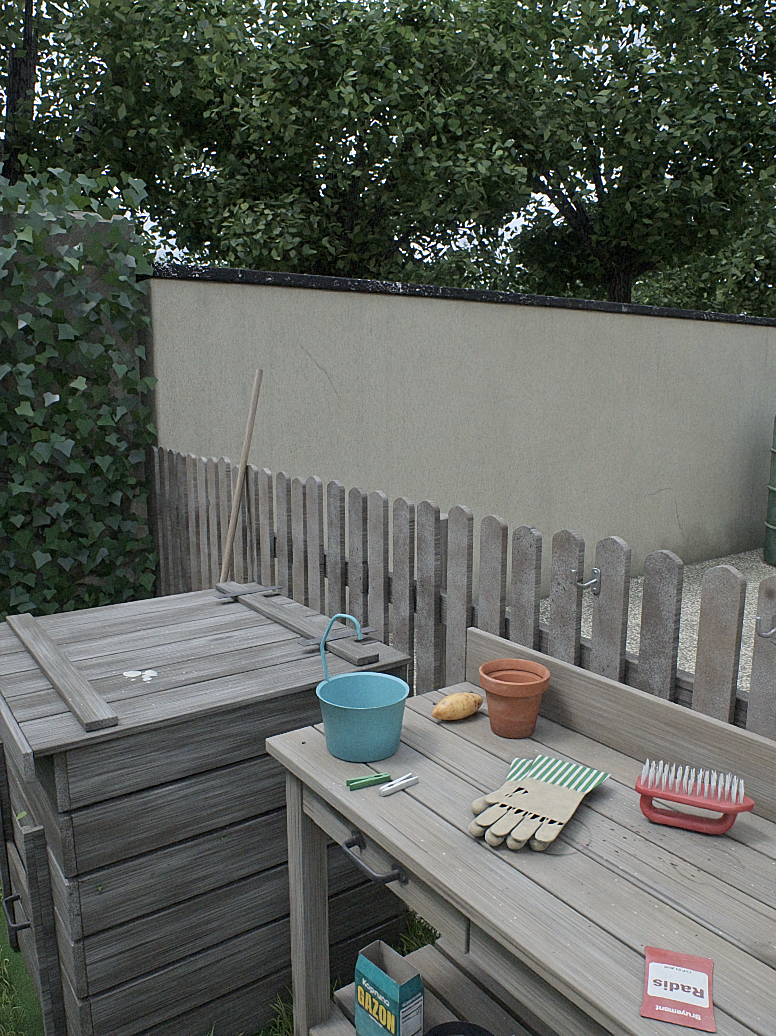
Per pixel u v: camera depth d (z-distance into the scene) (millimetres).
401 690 1411
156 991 1571
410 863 1078
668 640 1400
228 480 2918
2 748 1921
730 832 1124
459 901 994
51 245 3254
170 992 1591
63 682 1601
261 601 2196
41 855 1556
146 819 1509
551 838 1067
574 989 838
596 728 1411
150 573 3664
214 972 1646
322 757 1359
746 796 1106
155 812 1518
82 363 3200
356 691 1455
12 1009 1775
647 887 1002
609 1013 799
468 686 1676
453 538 1867
